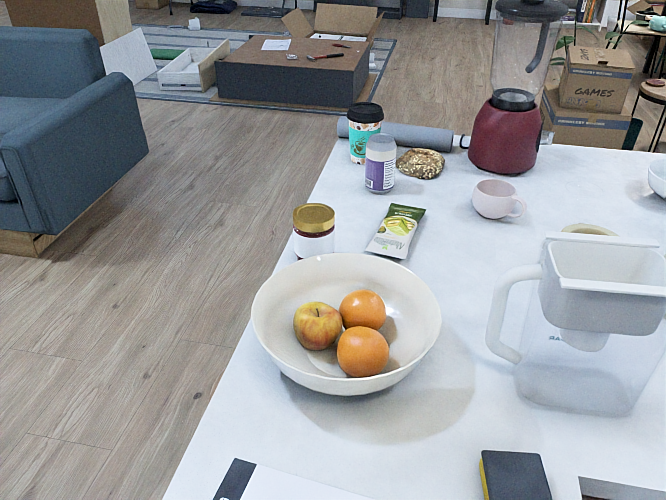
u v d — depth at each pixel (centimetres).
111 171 265.1
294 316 81.4
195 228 276.6
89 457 170.1
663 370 80.2
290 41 454.6
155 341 211.4
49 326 217.7
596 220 113.9
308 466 67.0
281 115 400.9
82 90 251.1
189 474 66.0
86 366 200.7
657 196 122.4
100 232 273.0
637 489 65.5
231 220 283.1
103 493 160.5
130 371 198.9
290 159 341.7
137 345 209.6
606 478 66.0
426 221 113.0
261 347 83.3
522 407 74.5
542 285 65.3
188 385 193.8
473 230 110.4
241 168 331.1
